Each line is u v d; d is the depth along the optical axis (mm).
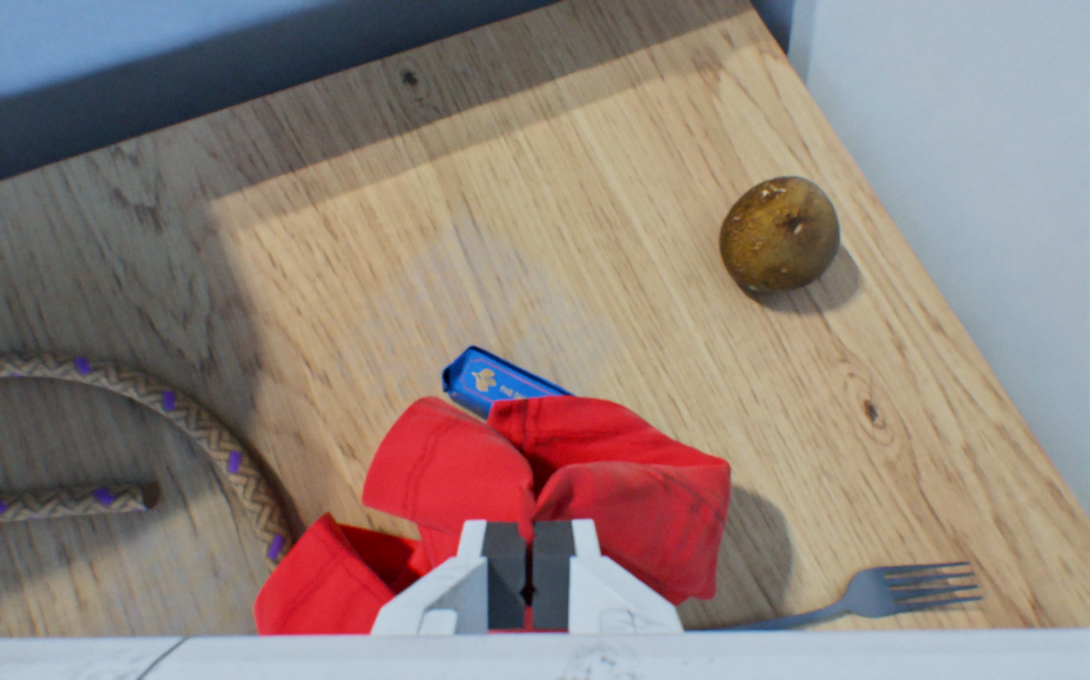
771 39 314
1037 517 259
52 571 212
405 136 274
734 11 316
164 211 252
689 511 166
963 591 247
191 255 248
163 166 257
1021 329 285
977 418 269
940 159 287
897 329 276
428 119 278
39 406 226
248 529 223
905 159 305
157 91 309
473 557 108
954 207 291
